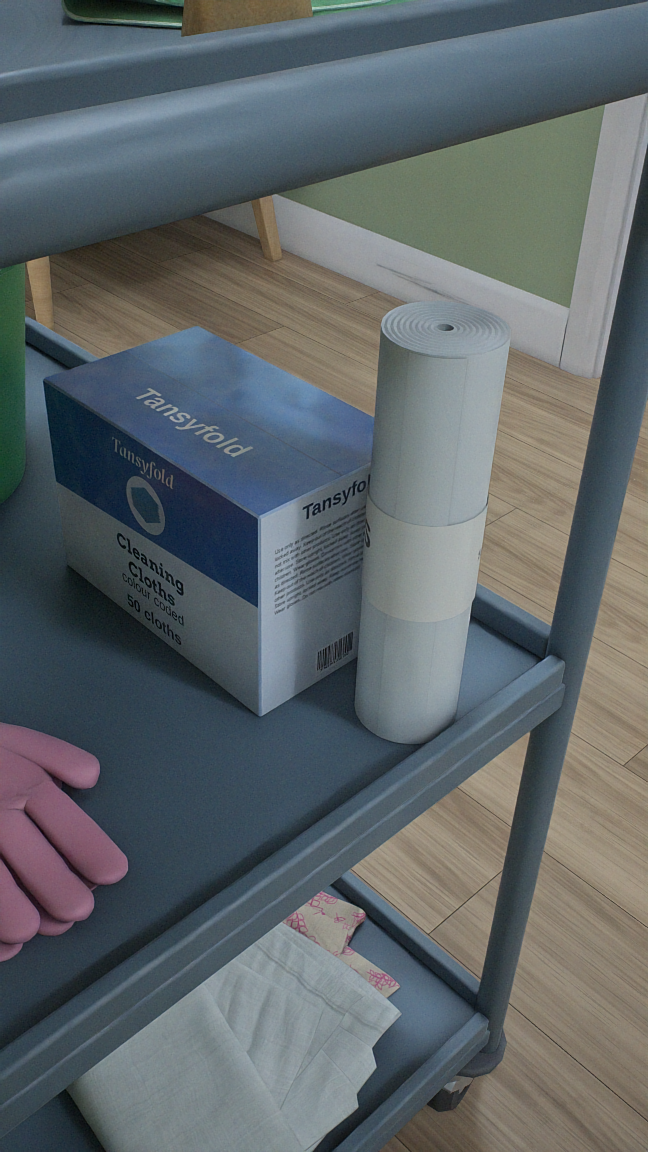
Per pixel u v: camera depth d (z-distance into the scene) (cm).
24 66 26.9
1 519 80.1
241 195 22.2
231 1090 82.1
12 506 81.5
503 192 220.8
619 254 207.6
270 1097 81.8
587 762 138.7
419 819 130.4
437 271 239.8
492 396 51.5
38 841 55.7
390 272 249.8
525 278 225.3
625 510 184.7
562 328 221.7
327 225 258.8
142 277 256.3
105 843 55.8
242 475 59.5
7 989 50.4
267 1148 79.2
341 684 67.4
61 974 51.1
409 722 62.5
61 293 247.5
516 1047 108.0
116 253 267.4
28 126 19.1
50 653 68.7
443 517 54.2
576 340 220.2
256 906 53.5
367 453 61.8
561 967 115.3
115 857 55.0
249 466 60.3
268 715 65.0
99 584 73.4
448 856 126.3
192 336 73.0
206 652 66.3
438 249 239.0
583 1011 111.4
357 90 23.1
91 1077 83.2
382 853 126.3
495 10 36.8
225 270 261.2
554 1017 110.7
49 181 18.9
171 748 62.7
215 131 20.9
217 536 60.1
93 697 65.7
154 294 248.8
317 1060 86.3
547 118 28.4
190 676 67.5
